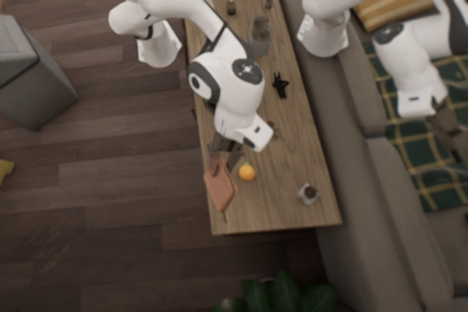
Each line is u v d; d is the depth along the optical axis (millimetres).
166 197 2129
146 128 2347
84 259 2050
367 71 1477
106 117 2431
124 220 2110
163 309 1877
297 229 1666
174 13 930
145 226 2076
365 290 1195
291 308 1245
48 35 2835
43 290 2012
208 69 843
